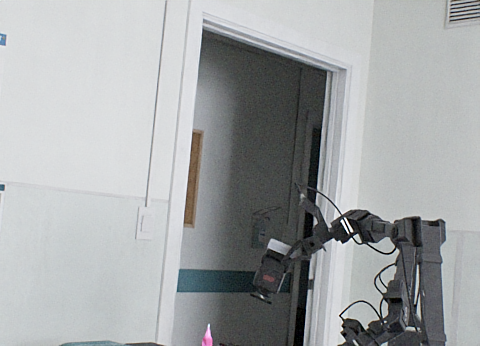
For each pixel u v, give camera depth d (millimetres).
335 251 3515
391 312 1856
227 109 4848
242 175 4960
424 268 1513
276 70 5169
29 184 2395
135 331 2709
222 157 4827
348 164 3555
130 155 2675
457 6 3362
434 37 3435
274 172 5180
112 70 2611
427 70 3443
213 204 4782
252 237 5024
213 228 4787
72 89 2500
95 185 2574
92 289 2574
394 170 3508
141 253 2719
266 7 3152
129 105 2666
